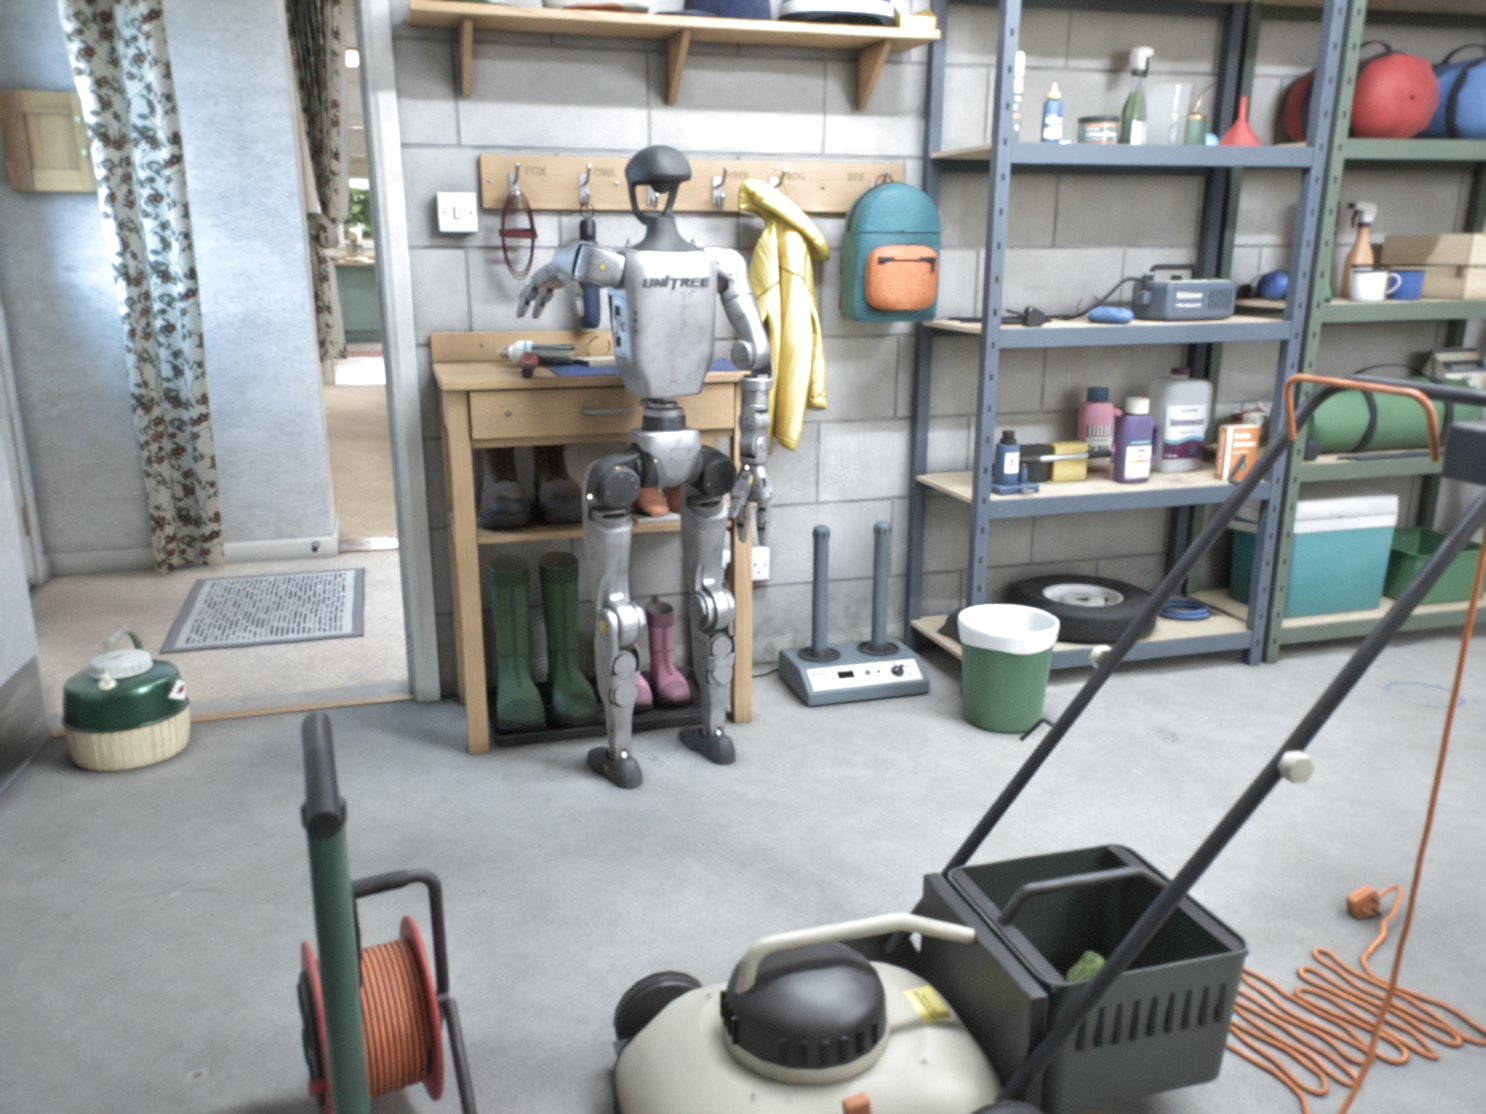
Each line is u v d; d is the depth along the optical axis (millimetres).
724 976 1911
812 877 2207
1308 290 3081
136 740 2642
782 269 2938
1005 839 2350
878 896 2144
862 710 2993
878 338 3178
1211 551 3670
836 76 2971
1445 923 2077
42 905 2127
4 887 2187
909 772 2644
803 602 3311
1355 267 3411
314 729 1179
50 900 2142
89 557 4218
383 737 2829
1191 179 3328
